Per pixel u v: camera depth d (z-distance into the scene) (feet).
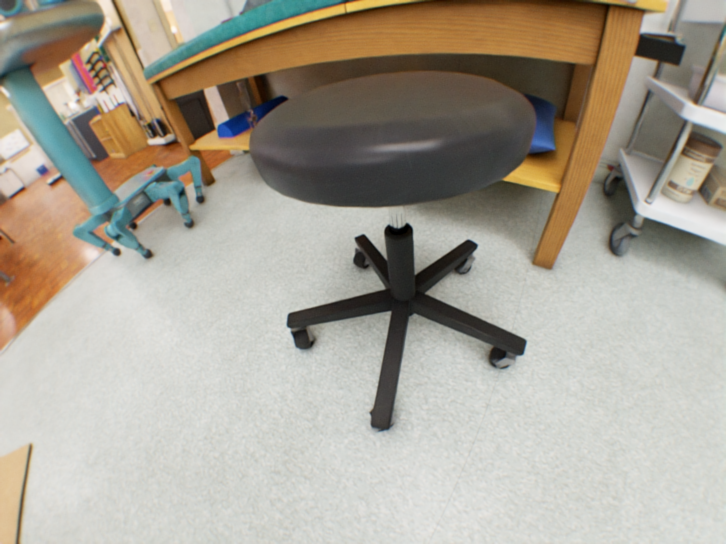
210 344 2.323
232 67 2.507
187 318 2.574
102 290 3.165
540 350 1.885
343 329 2.264
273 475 1.558
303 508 1.412
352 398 1.867
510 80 3.026
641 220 1.955
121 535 1.253
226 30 2.068
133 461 1.630
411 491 1.422
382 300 1.871
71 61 7.741
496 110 0.670
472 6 1.279
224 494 1.482
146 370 2.199
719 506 0.881
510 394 1.717
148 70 3.032
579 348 1.831
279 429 1.766
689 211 1.755
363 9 1.525
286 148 0.703
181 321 2.558
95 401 2.005
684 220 1.659
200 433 1.777
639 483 1.152
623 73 1.080
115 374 2.198
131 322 2.651
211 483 1.531
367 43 1.772
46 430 1.796
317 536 1.297
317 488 1.488
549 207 2.994
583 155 1.547
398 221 1.381
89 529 1.250
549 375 1.748
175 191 3.152
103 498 1.420
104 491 1.457
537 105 2.252
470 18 1.341
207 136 4.368
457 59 3.161
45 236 5.485
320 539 1.285
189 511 1.401
